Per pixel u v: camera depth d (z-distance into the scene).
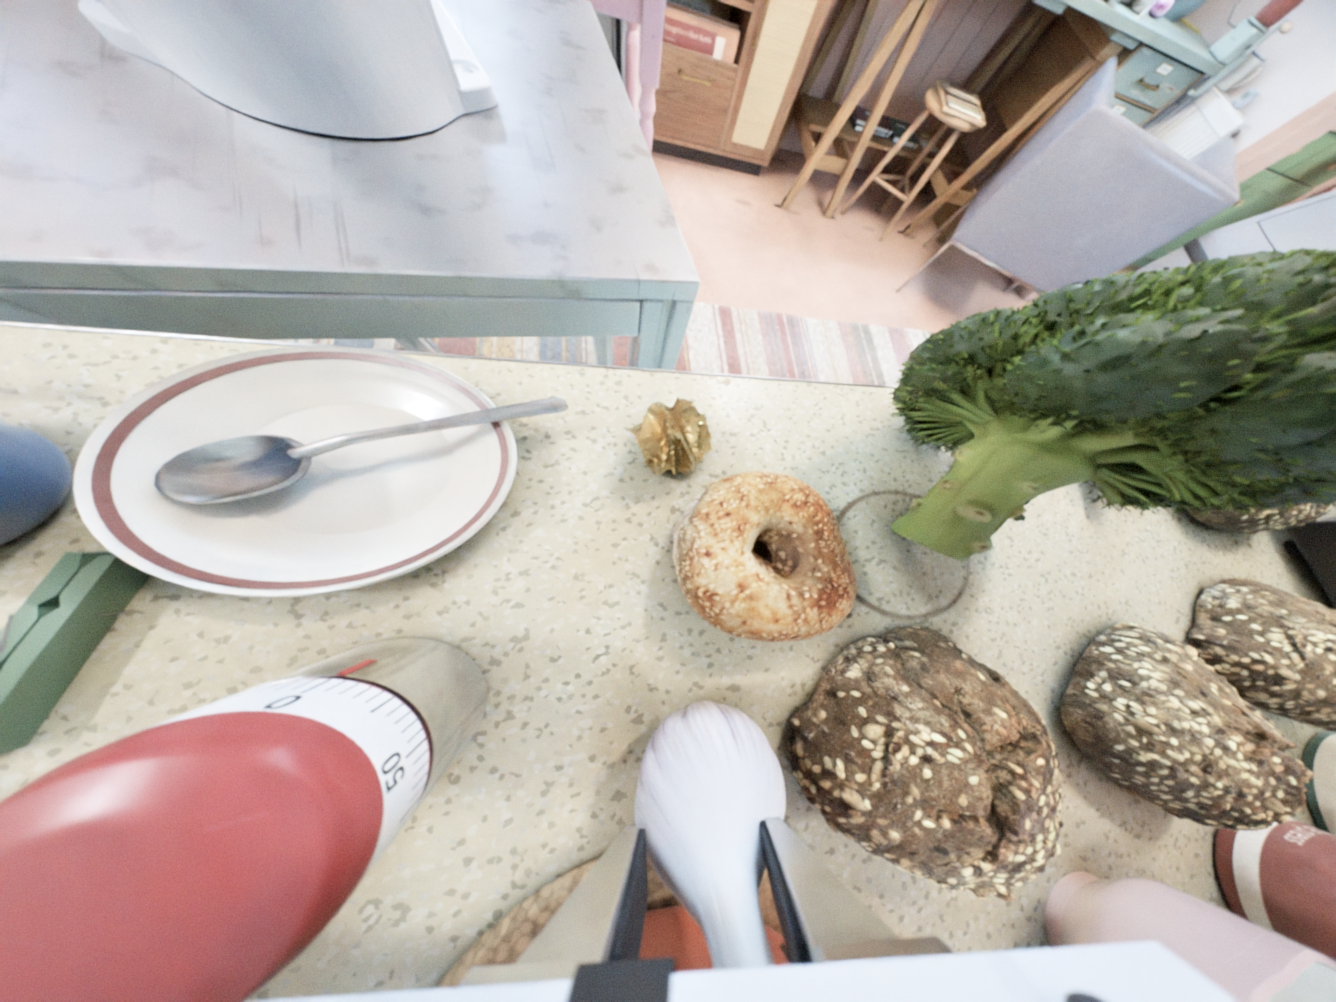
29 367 0.106
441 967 0.091
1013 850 0.095
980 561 0.173
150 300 0.146
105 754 0.051
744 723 0.102
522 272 0.167
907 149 1.544
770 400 0.170
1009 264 1.346
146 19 0.134
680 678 0.125
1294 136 1.125
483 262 0.164
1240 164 1.214
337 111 0.156
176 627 0.097
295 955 0.051
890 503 0.170
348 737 0.062
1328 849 0.143
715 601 0.104
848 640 0.144
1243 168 1.221
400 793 0.065
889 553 0.162
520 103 0.199
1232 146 1.130
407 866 0.095
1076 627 0.176
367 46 0.146
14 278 0.127
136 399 0.098
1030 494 0.118
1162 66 1.157
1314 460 0.069
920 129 1.691
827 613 0.109
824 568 0.115
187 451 0.098
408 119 0.169
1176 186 1.010
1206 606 0.196
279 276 0.145
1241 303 0.071
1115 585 0.191
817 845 0.120
